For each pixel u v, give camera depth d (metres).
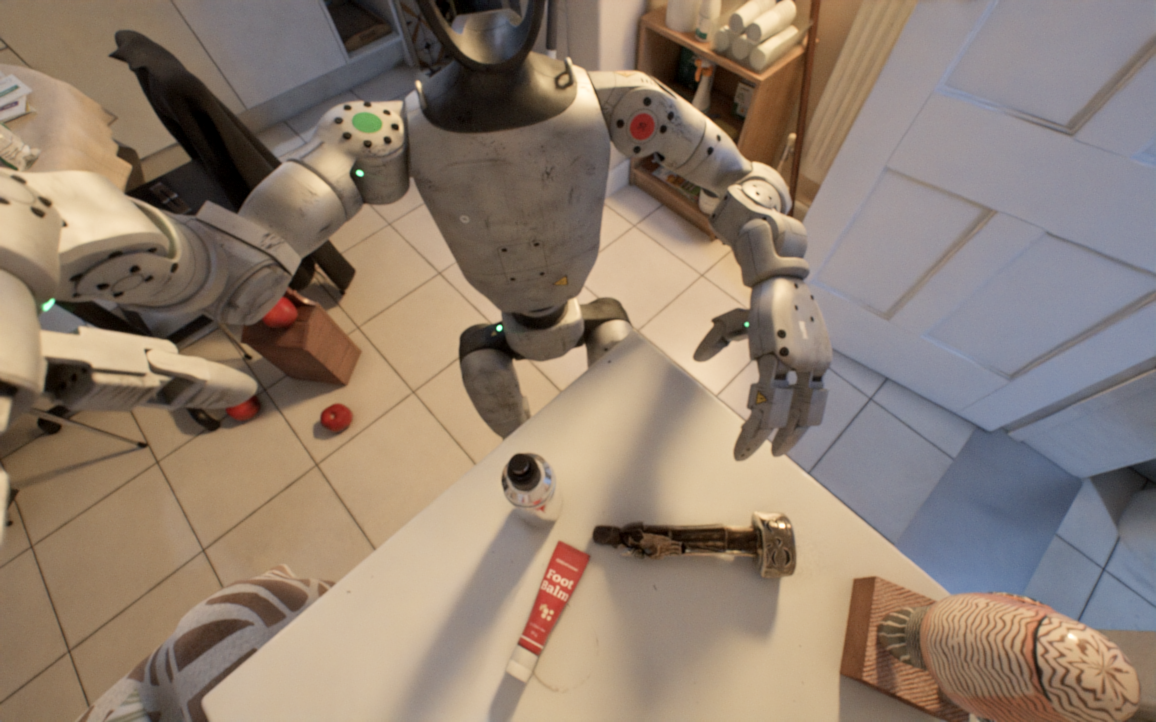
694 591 0.478
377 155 0.430
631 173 1.941
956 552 1.294
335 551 1.320
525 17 0.379
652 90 0.465
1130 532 1.291
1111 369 1.097
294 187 0.396
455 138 0.442
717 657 0.451
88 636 1.229
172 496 1.398
